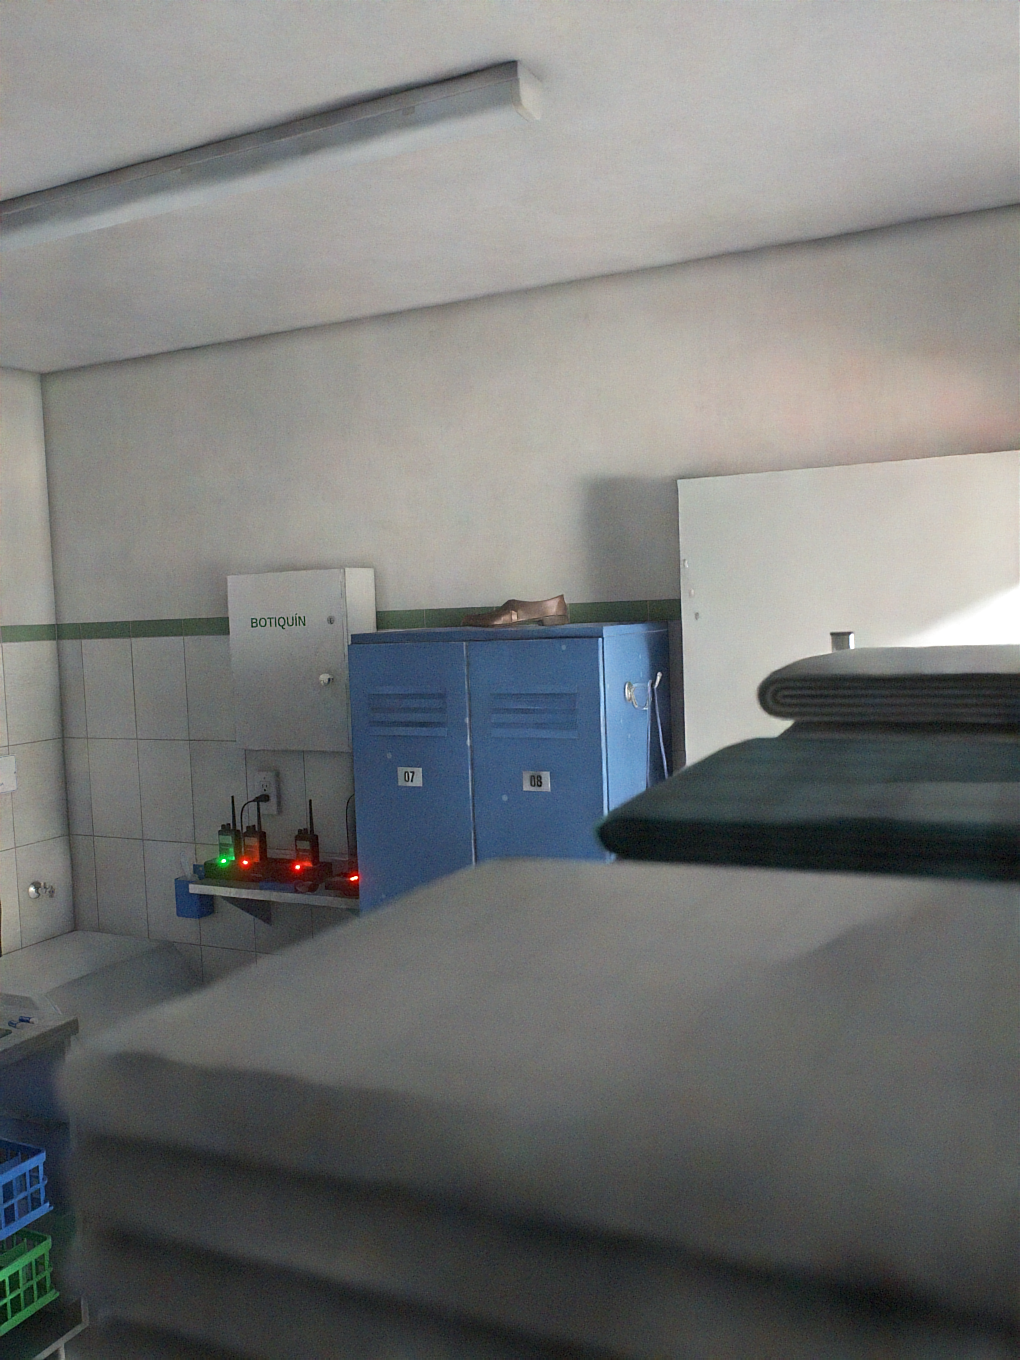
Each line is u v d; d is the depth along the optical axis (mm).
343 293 2693
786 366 2466
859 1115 215
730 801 561
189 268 2456
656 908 368
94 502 3373
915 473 2174
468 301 2789
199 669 3244
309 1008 288
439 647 2400
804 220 2299
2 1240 2873
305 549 3053
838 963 307
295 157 1755
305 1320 237
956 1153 198
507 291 2731
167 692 3303
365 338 2924
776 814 528
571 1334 209
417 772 2444
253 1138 239
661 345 2584
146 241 2271
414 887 2470
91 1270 263
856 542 2230
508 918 363
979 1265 179
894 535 2199
